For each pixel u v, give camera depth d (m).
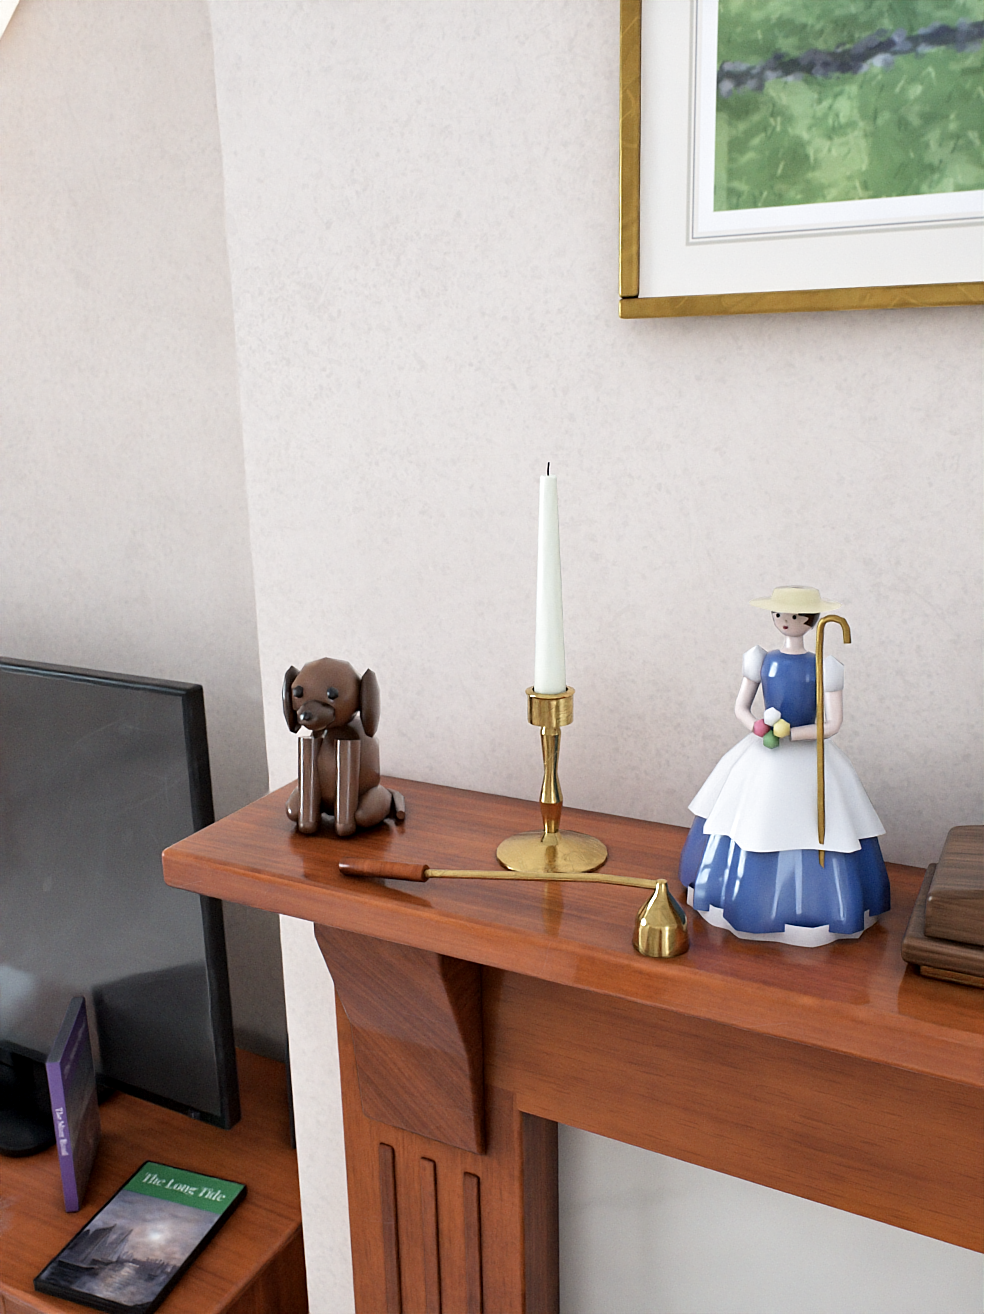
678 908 0.659
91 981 1.359
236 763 1.529
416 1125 0.903
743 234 0.706
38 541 1.606
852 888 0.661
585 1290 0.966
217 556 1.460
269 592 0.971
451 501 0.868
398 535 0.897
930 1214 0.730
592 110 0.750
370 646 0.935
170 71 1.321
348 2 0.812
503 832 0.833
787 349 0.728
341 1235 1.118
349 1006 0.881
